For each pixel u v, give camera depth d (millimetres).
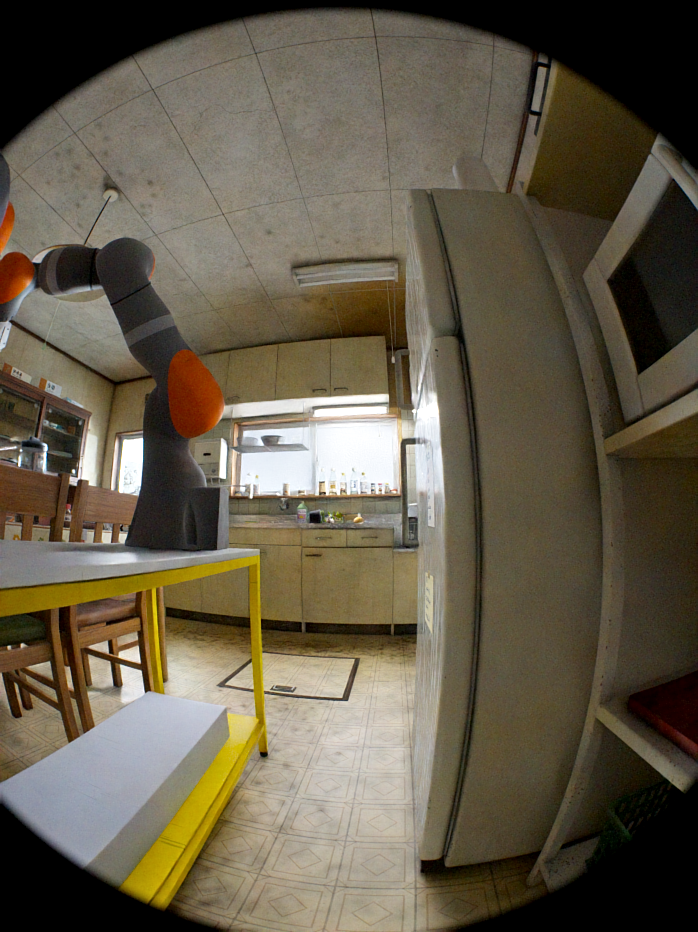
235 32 496
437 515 563
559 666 424
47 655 651
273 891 330
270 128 1057
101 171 1068
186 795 475
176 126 946
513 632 446
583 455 470
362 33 555
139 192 1293
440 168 1279
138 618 1122
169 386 774
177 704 747
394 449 3222
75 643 779
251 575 964
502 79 682
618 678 399
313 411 3086
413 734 837
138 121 850
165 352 761
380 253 1981
